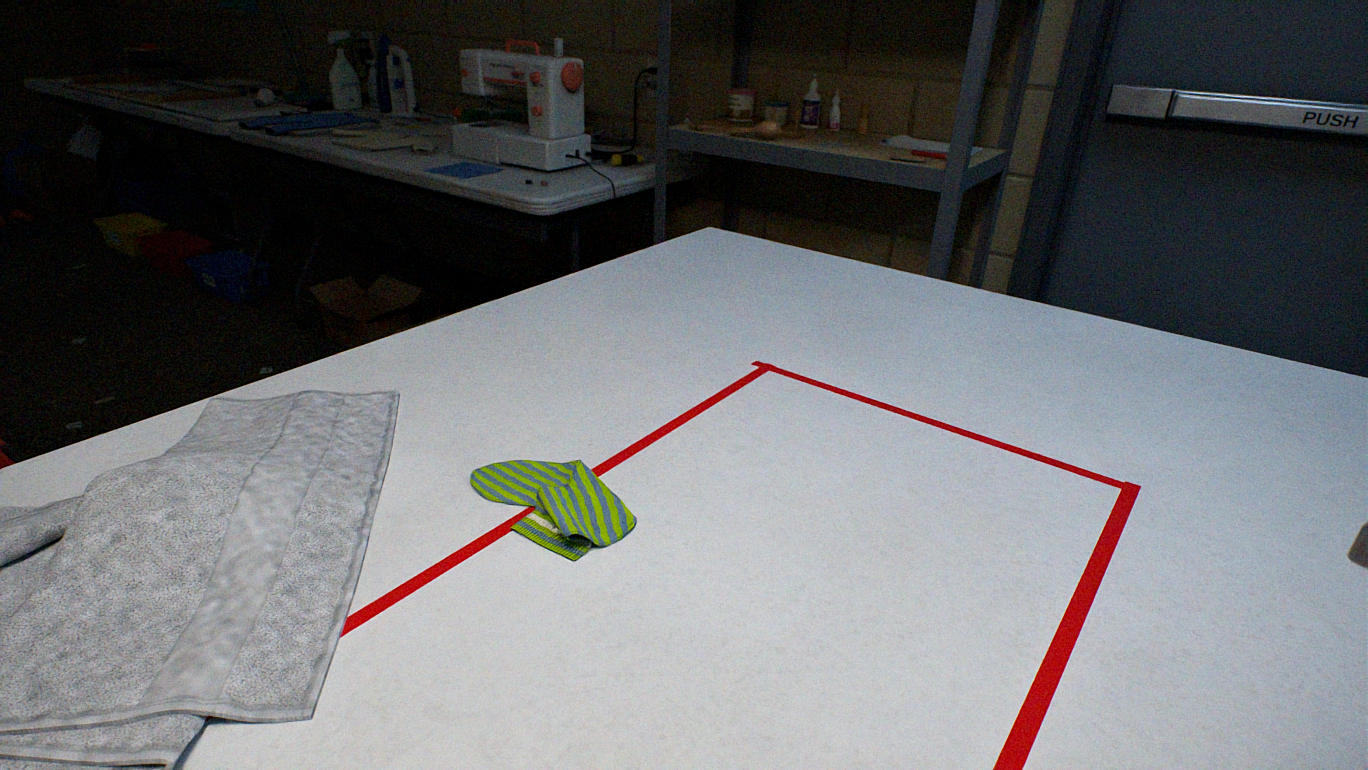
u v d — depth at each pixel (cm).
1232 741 42.6
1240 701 45.2
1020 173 190.3
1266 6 165.0
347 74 298.1
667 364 83.7
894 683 45.5
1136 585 54.0
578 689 44.3
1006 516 60.8
